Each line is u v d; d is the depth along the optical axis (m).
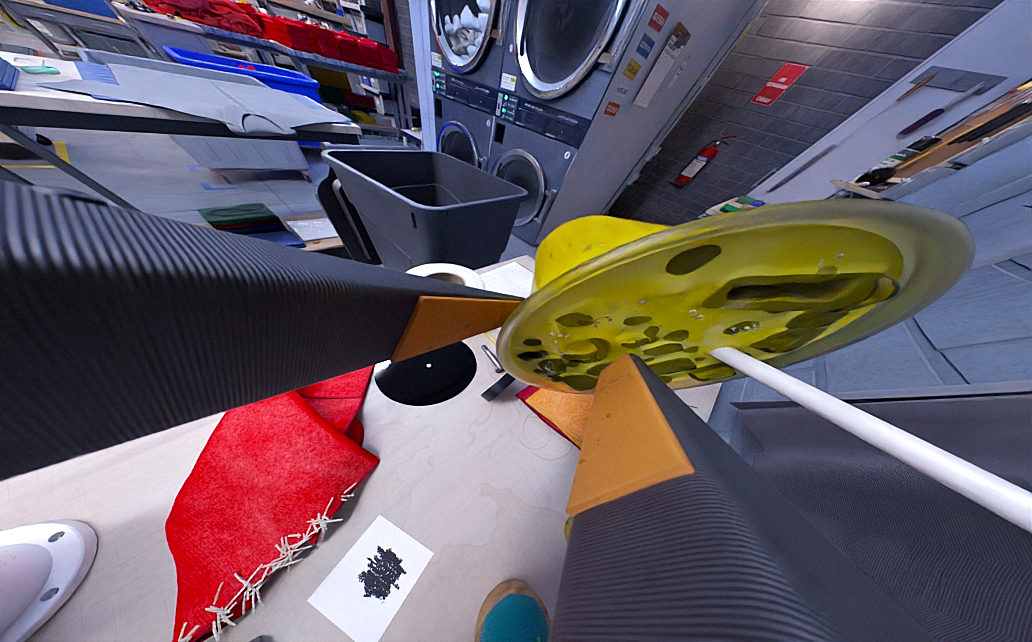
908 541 0.149
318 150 2.677
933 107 1.206
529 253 2.061
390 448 0.283
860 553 0.156
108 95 0.598
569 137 1.346
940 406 0.193
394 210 0.669
